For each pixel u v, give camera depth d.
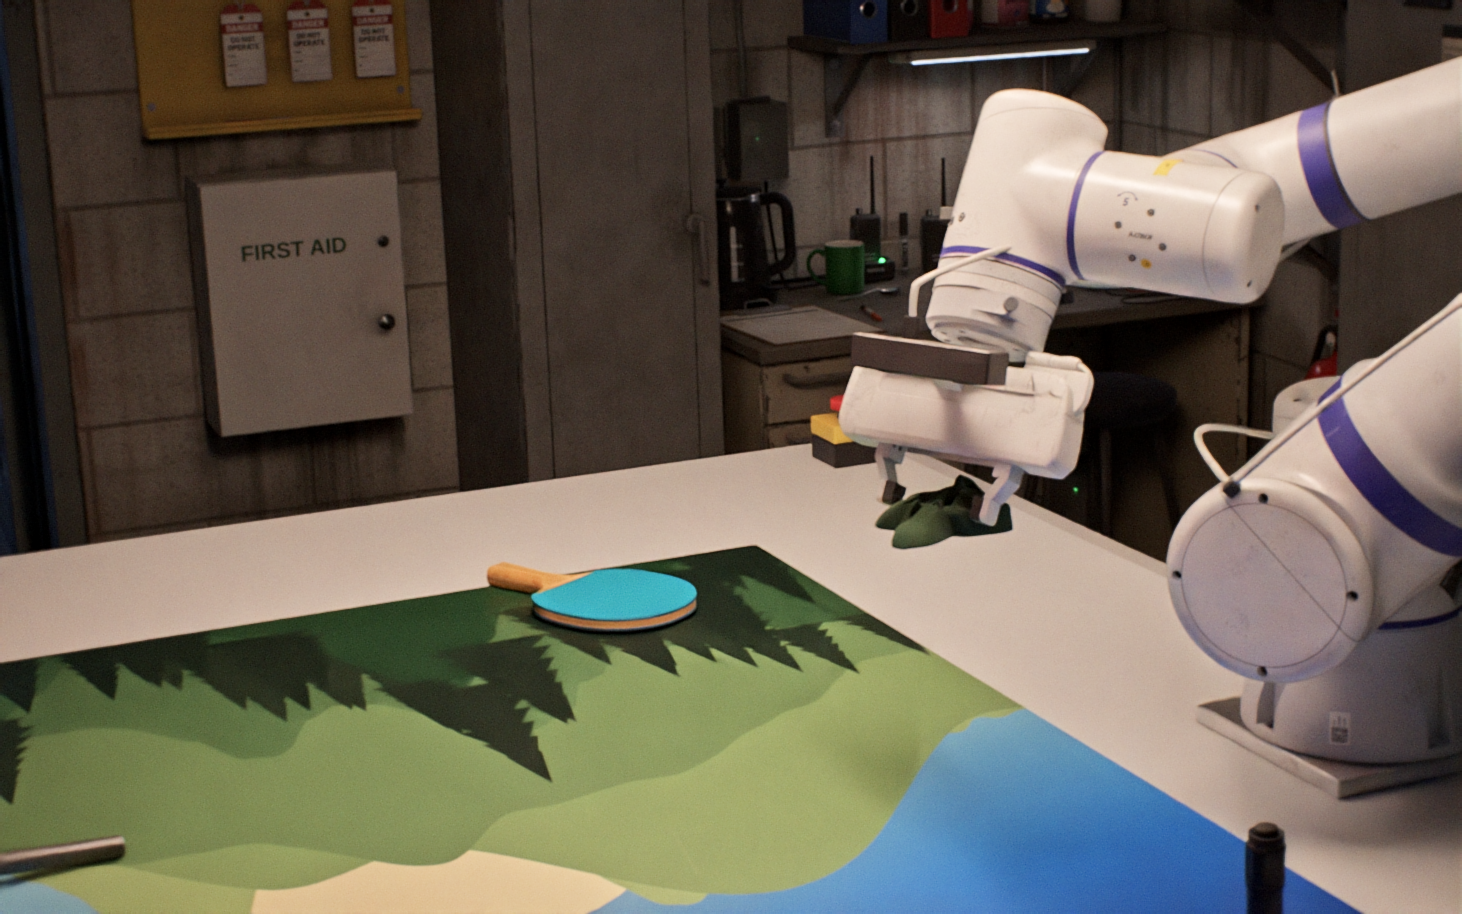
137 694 2.236
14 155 4.314
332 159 4.467
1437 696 1.944
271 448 4.544
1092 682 2.182
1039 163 1.839
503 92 4.080
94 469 4.429
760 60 4.738
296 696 2.216
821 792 1.950
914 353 1.804
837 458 2.947
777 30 4.737
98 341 4.381
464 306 4.486
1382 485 1.703
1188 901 1.729
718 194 4.549
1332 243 4.408
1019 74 4.955
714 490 2.873
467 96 4.288
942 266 1.865
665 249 4.233
